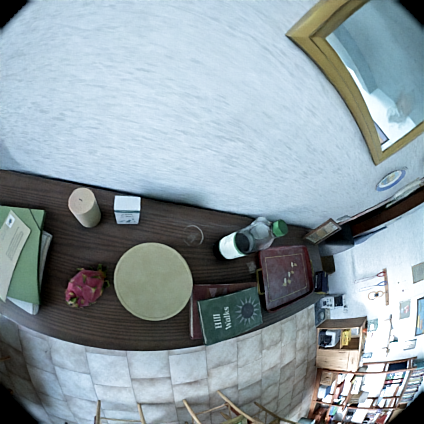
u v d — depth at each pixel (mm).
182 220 477
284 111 224
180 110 224
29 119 135
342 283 1839
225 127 262
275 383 992
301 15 69
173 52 134
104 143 261
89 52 96
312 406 786
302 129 255
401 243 1091
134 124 236
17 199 214
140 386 579
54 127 184
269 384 966
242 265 512
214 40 122
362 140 249
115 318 271
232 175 396
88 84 142
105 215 365
